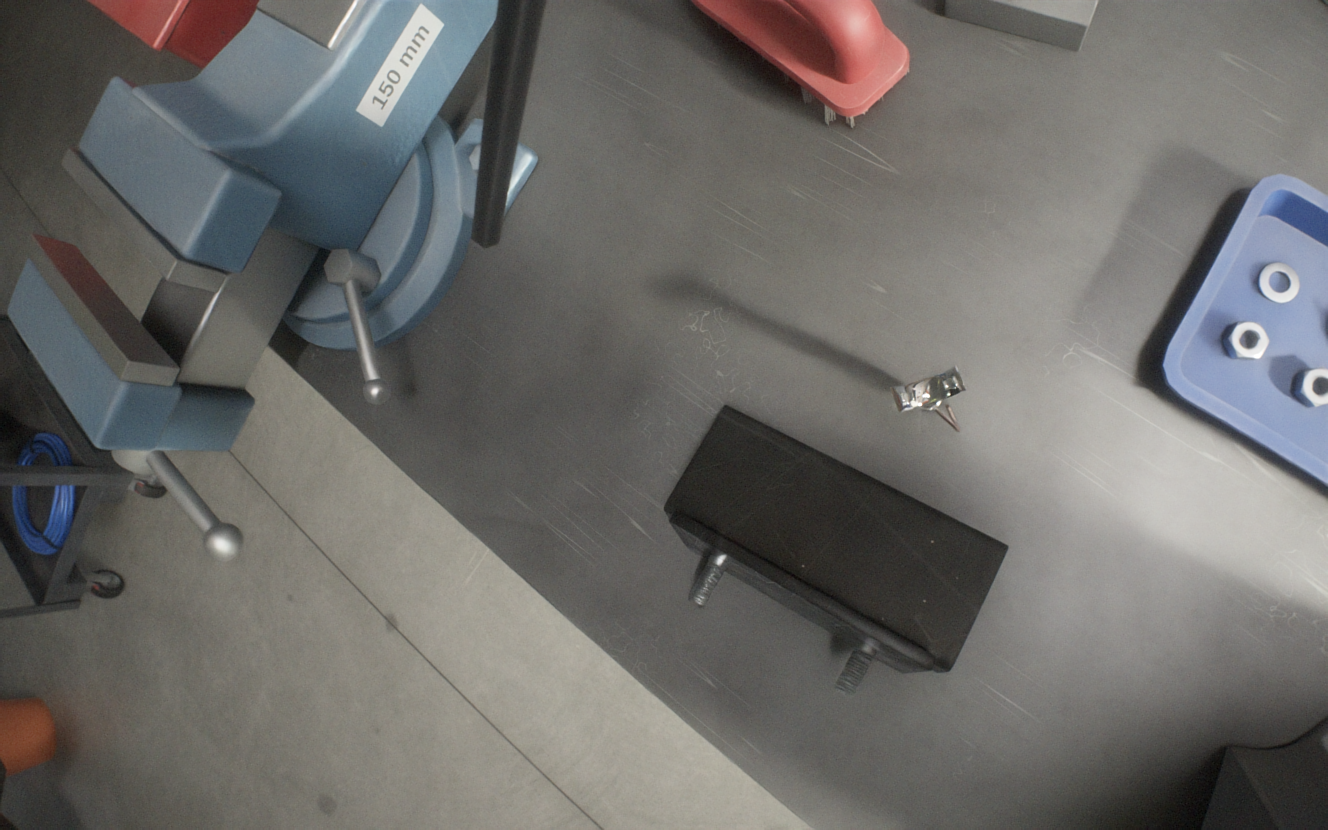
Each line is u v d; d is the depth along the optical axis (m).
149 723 1.833
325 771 1.599
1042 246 0.342
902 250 0.365
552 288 0.434
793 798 0.362
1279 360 0.298
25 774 2.082
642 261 0.415
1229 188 0.312
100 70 2.178
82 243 2.106
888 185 0.370
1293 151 0.302
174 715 1.796
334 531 1.634
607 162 0.428
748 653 0.376
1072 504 0.329
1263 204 0.292
